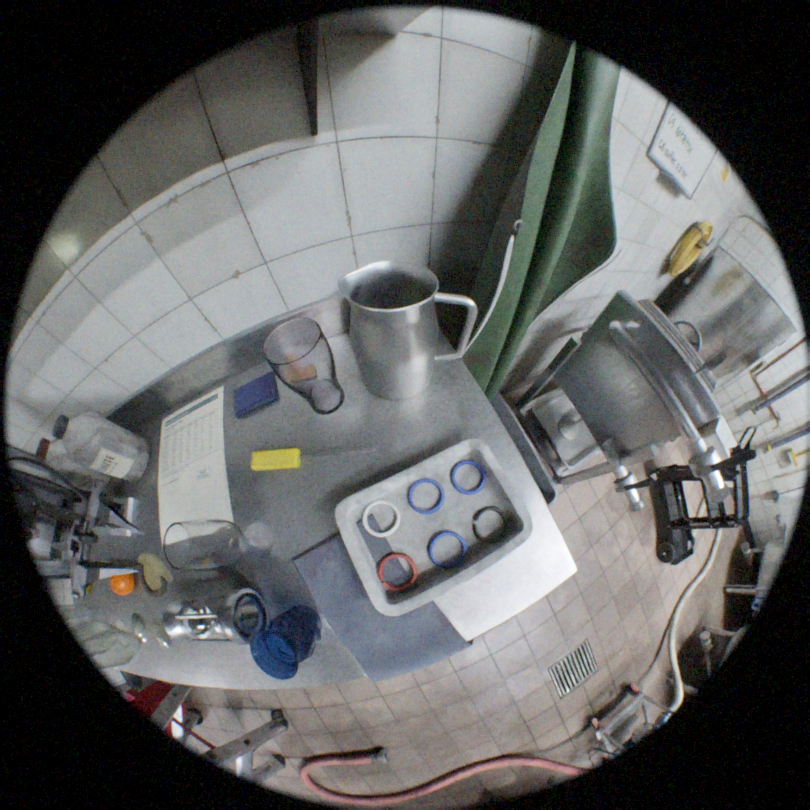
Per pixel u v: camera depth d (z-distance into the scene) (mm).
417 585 245
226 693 490
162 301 228
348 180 227
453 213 326
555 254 361
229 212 191
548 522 286
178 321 272
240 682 153
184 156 99
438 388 393
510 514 286
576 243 393
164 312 243
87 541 95
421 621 223
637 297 928
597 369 628
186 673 134
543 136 157
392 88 123
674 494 931
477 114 168
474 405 378
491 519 287
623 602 746
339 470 328
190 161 108
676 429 392
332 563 263
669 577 741
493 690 610
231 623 156
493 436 352
